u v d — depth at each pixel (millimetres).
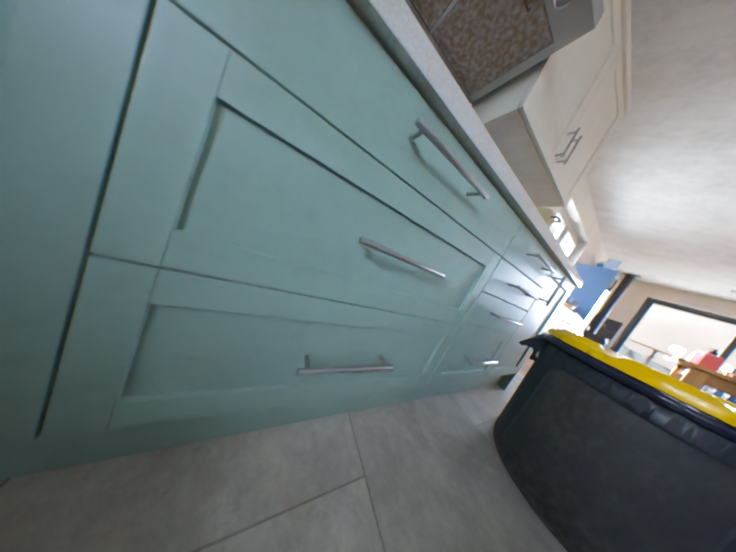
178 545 254
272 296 278
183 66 168
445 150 279
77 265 180
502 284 610
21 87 138
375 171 283
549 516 469
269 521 305
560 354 579
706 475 351
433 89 262
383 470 444
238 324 276
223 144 203
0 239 156
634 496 394
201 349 265
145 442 313
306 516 326
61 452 265
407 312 436
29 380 192
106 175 172
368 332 410
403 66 249
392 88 254
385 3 203
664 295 3551
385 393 603
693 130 1196
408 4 668
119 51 151
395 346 473
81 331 197
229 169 212
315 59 207
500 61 717
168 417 270
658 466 383
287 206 252
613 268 2437
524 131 791
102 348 210
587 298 2481
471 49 720
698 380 1214
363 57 227
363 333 404
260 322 291
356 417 544
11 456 242
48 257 171
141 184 181
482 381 1009
